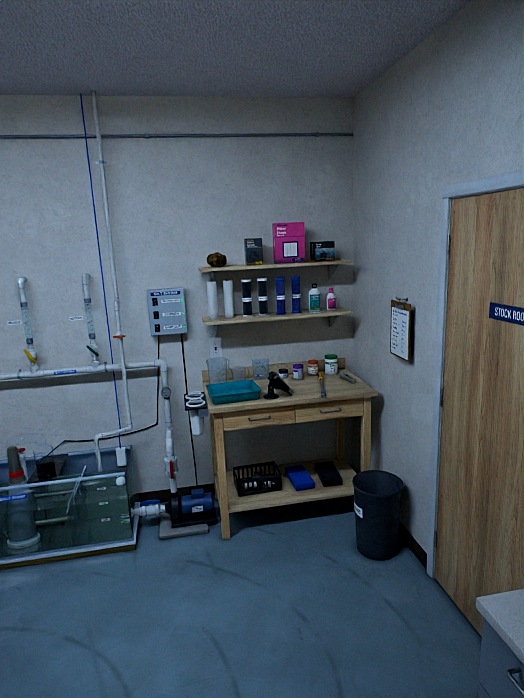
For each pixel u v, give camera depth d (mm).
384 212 2784
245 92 2887
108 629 2326
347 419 3583
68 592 2589
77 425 3217
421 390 2527
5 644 2267
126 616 2402
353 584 2550
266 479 3118
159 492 3427
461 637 2188
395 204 2641
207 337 3252
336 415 2943
